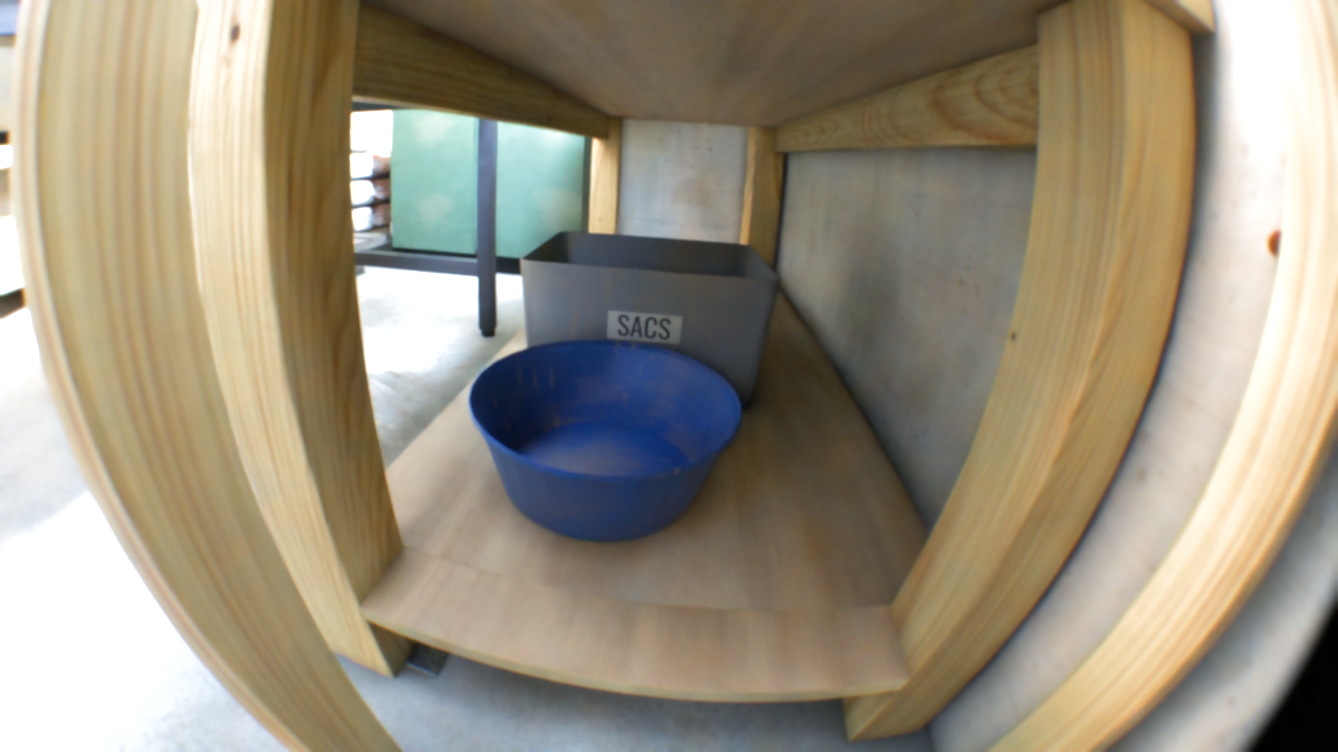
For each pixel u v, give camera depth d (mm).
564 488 402
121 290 94
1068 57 176
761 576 386
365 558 336
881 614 313
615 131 1621
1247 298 80
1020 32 242
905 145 535
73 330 76
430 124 1909
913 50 377
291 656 146
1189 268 134
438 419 650
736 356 693
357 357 340
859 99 707
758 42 465
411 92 443
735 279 661
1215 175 106
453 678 370
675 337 699
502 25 458
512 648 303
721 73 673
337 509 306
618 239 968
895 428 585
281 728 126
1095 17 142
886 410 628
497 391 573
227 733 206
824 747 272
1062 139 194
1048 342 205
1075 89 175
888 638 283
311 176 274
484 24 452
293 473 284
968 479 266
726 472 560
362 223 2084
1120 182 145
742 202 2274
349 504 322
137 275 100
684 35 473
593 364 670
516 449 591
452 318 1487
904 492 485
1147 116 128
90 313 83
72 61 65
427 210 1998
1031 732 100
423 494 487
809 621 323
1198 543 59
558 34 498
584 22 445
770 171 1552
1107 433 167
